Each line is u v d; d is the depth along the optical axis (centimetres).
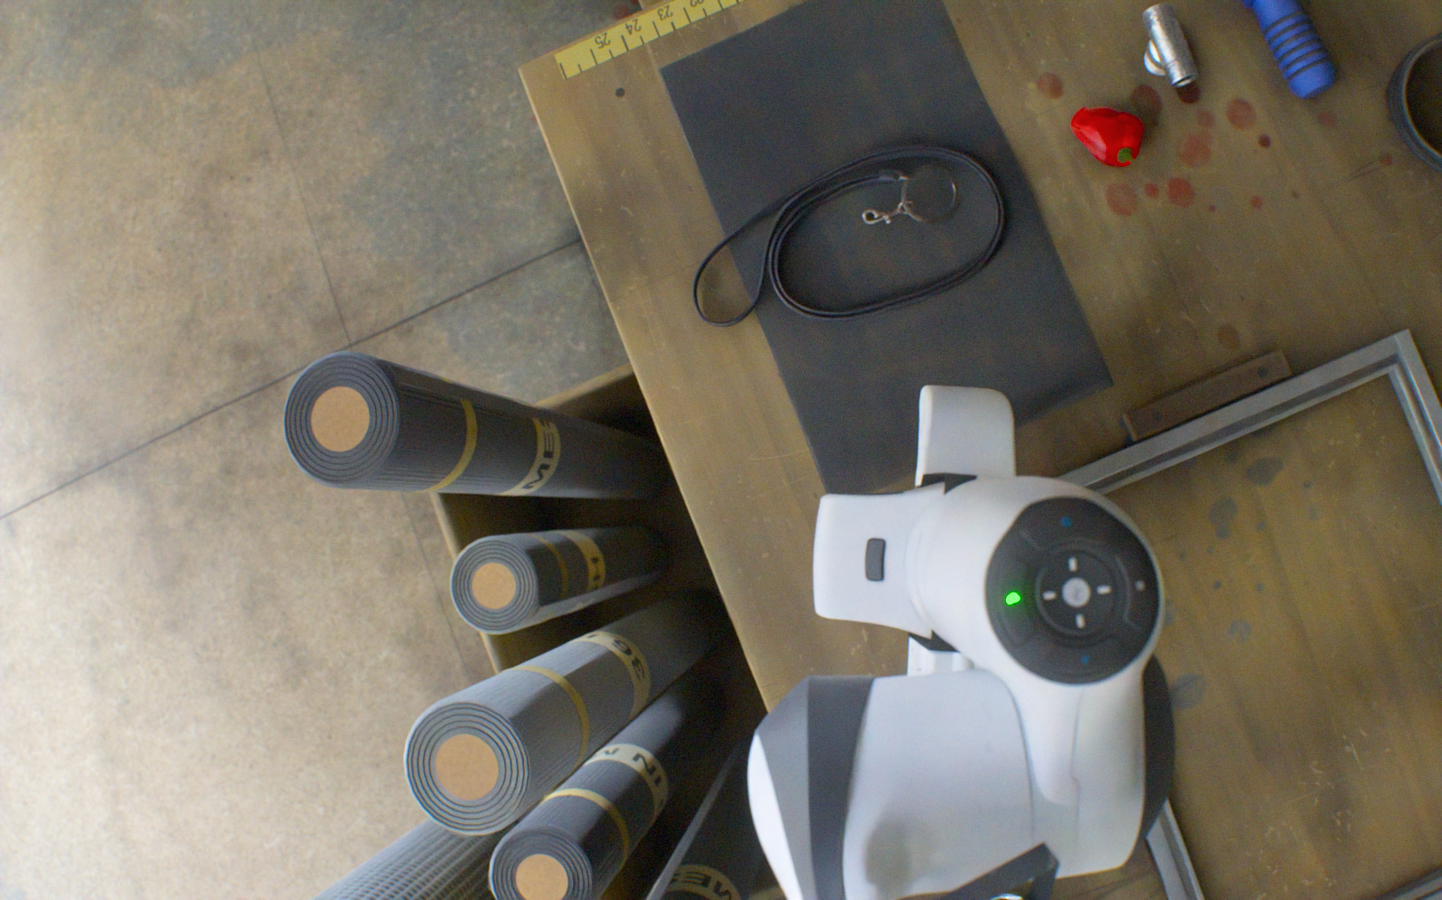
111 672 173.4
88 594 174.7
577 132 76.8
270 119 174.3
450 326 167.9
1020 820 41.8
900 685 45.7
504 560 96.5
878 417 72.6
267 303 172.5
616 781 96.3
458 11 170.6
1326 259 69.3
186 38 177.6
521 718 65.9
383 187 170.7
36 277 179.4
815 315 72.6
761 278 73.1
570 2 168.1
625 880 129.5
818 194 72.9
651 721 121.4
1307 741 67.9
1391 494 67.9
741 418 74.1
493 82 169.1
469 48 170.0
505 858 80.9
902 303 71.8
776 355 73.9
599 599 123.9
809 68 74.4
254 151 174.4
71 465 176.4
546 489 104.9
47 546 176.3
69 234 178.9
